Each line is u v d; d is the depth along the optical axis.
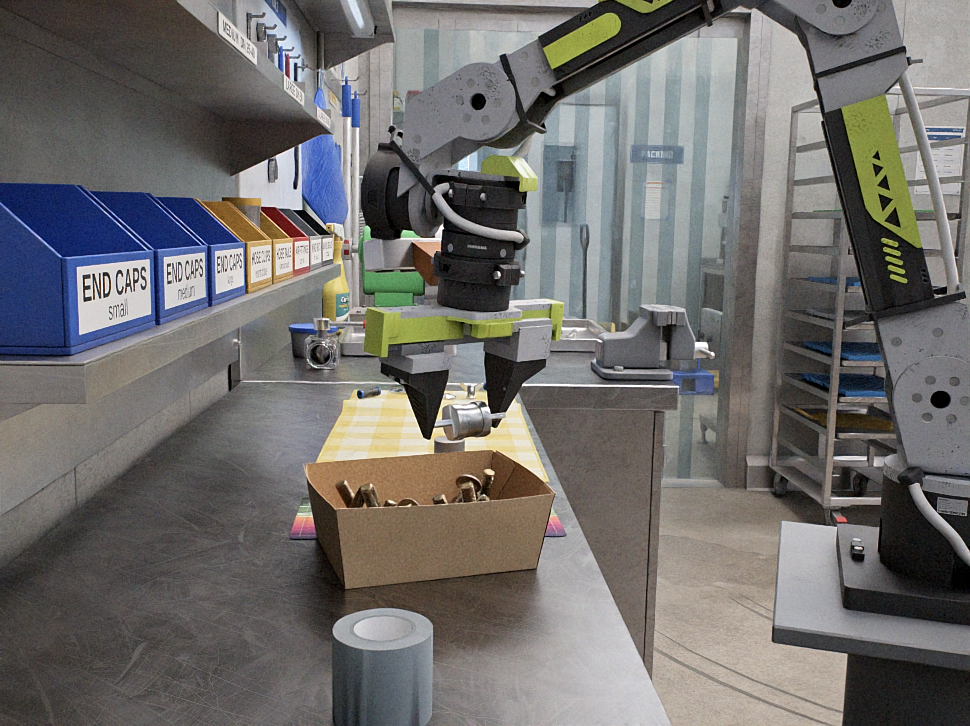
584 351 2.104
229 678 0.571
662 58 7.353
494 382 0.781
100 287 0.491
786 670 2.580
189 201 0.844
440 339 0.714
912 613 0.601
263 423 1.294
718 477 4.505
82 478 0.969
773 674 2.555
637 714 0.538
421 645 0.511
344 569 0.708
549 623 0.659
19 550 0.825
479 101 0.694
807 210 4.256
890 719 0.633
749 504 4.141
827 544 0.740
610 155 7.437
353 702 0.506
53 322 0.453
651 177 7.477
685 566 3.362
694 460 4.913
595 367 1.812
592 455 1.694
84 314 0.470
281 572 0.745
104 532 0.832
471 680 0.574
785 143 4.209
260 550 0.794
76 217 0.571
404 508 0.706
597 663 0.600
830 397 3.633
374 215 0.725
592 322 2.464
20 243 0.447
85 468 0.977
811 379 4.052
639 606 1.738
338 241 2.348
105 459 1.035
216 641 0.621
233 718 0.525
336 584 0.723
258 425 1.281
